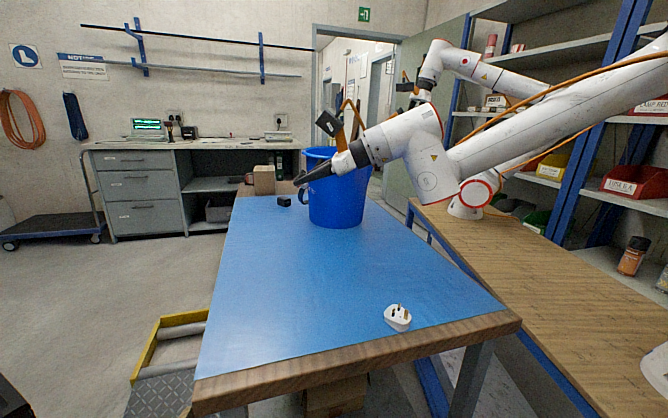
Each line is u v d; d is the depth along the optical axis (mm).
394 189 3481
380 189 4417
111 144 2116
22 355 1320
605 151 1565
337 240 853
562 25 1745
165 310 1646
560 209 1414
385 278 669
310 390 798
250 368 425
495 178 943
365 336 494
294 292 604
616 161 1520
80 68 2372
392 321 515
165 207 2406
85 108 2477
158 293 1790
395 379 1021
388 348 472
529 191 2022
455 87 2105
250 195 1254
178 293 1798
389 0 2931
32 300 1681
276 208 1103
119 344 1402
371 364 462
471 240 943
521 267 786
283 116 2961
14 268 1986
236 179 2867
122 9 2327
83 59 2206
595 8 1573
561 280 730
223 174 3004
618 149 1508
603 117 411
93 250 2268
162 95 2616
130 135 2406
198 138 2719
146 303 1696
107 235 2531
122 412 1097
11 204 2553
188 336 1468
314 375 429
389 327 517
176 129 2746
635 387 443
